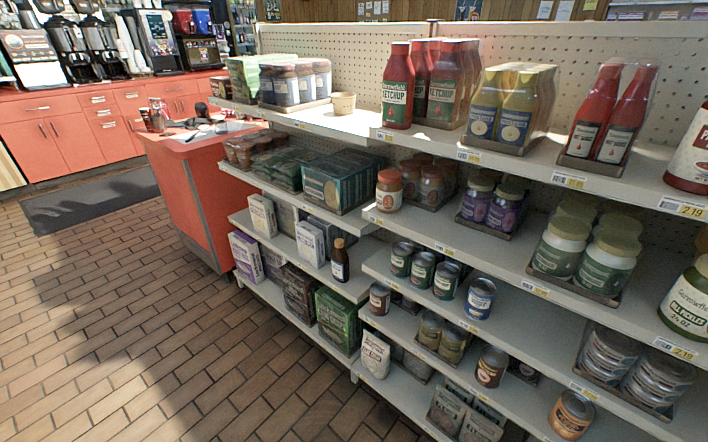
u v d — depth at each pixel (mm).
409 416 1159
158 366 1467
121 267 2069
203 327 1654
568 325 854
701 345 551
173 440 1205
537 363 774
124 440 1207
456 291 965
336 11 6817
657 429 646
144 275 2002
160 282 1946
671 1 3637
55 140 2968
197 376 1424
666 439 642
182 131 1716
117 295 1855
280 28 1350
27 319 1708
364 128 939
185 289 1893
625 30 681
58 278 1983
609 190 558
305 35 1277
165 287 1909
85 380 1412
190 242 1979
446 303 924
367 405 1311
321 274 1268
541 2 4524
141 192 2986
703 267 525
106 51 3104
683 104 671
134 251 2215
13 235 2395
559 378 750
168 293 1866
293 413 1286
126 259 2140
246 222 1606
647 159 633
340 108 1056
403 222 898
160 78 3428
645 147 693
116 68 3358
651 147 693
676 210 510
